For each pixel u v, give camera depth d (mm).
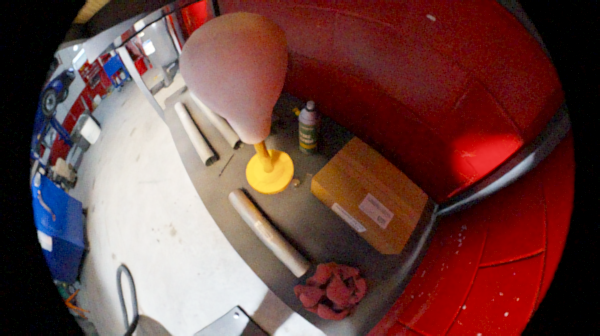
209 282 482
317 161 542
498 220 170
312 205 471
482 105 182
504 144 163
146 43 709
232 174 518
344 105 562
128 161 769
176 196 660
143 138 874
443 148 349
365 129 565
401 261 376
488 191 221
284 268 383
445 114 289
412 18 186
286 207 467
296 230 435
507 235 116
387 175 406
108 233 477
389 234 331
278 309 450
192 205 643
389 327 261
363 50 349
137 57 2667
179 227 586
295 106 676
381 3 205
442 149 354
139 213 592
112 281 311
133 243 499
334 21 329
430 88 282
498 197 204
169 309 370
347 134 600
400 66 307
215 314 410
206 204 465
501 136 165
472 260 193
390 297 324
